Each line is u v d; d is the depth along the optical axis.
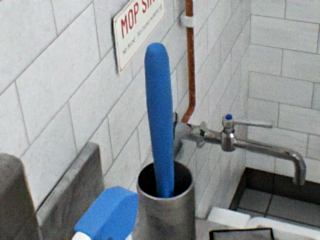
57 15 0.775
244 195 2.160
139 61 1.057
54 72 0.792
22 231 0.113
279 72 1.873
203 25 1.376
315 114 1.902
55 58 0.788
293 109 1.925
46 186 0.821
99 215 0.561
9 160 0.109
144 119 1.126
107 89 0.953
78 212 0.871
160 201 0.728
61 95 0.819
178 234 0.763
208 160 1.624
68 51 0.817
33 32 0.730
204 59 1.428
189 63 1.247
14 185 0.108
